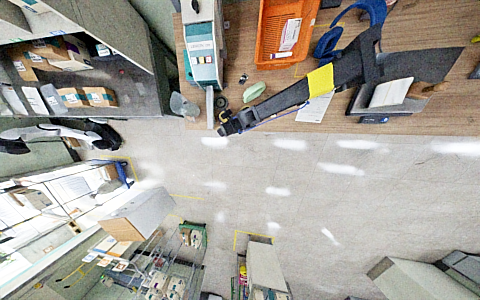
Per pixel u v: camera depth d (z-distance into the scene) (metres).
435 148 1.164
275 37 0.461
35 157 1.740
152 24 0.590
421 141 1.162
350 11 0.400
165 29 0.618
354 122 0.527
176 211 2.353
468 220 1.385
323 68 0.173
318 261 2.175
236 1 0.475
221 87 0.531
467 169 1.186
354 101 0.477
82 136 1.512
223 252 2.647
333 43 0.410
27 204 1.150
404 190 1.381
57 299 2.073
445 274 1.607
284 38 0.424
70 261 2.207
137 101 0.719
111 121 1.753
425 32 0.389
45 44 0.537
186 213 2.320
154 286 1.377
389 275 1.781
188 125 0.680
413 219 1.505
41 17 0.348
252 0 0.432
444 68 0.385
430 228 1.512
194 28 0.347
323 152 1.375
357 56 0.152
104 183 1.803
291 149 1.430
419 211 1.449
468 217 1.371
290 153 1.452
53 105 0.829
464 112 0.449
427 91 0.387
